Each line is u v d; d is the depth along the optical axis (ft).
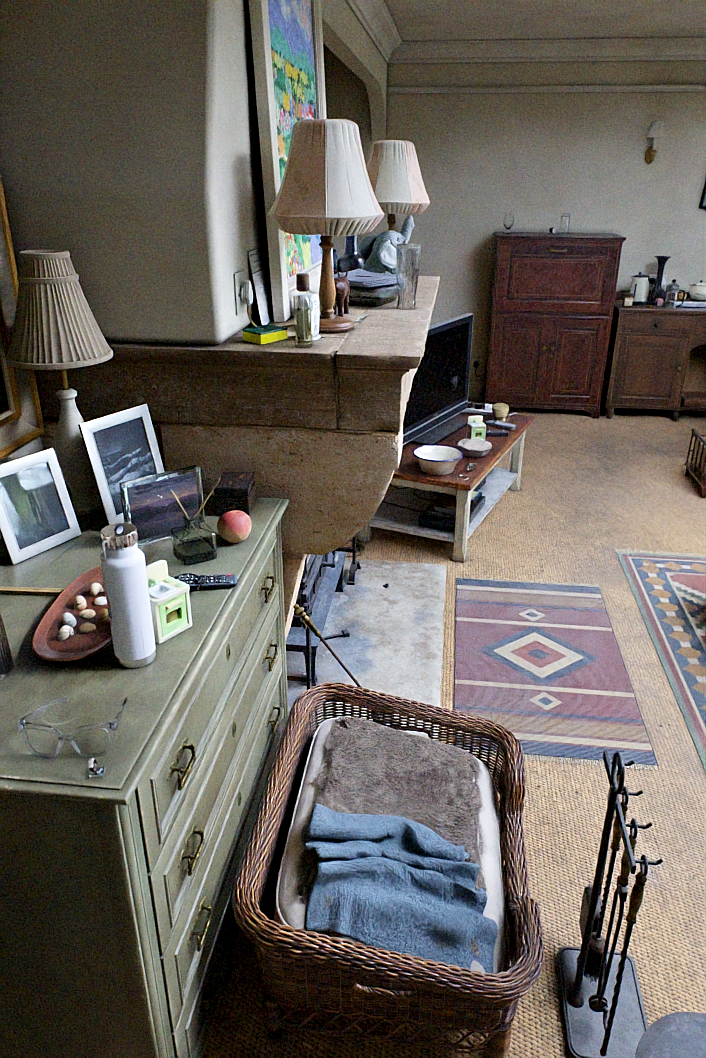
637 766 8.441
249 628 6.104
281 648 7.509
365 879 5.543
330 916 5.342
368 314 8.139
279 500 6.955
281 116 7.617
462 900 5.605
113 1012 4.391
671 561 12.929
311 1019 5.541
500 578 12.385
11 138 6.138
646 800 7.980
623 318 19.474
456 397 14.998
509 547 13.426
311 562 9.714
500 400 20.803
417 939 5.359
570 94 18.959
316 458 6.911
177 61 5.914
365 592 11.821
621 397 20.300
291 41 7.992
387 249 9.377
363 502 7.049
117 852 3.837
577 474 16.750
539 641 10.681
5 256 6.225
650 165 19.378
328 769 6.496
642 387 20.136
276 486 7.087
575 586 12.125
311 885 5.433
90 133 6.060
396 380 6.511
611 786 5.072
